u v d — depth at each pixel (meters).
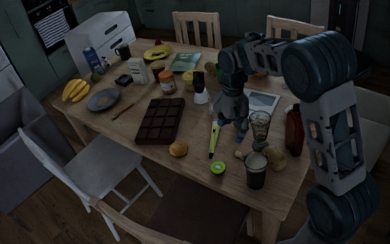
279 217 0.789
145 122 1.173
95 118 1.331
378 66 2.395
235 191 0.876
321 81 0.339
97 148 1.595
